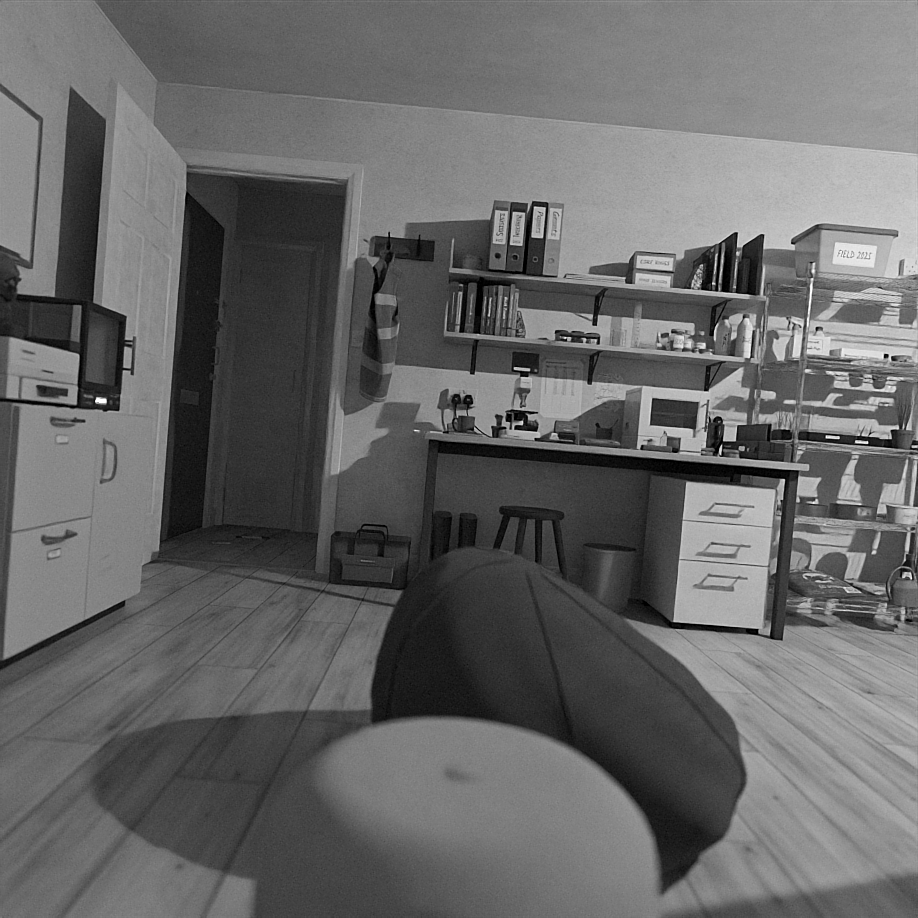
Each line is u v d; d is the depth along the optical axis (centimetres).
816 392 372.9
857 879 129.3
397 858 67.2
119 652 219.1
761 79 311.7
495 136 366.0
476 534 371.3
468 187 366.4
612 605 331.0
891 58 288.1
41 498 199.8
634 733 121.7
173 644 231.3
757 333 351.3
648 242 369.0
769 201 369.7
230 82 355.3
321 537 368.8
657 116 353.1
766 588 310.3
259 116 363.3
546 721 121.0
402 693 129.1
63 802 132.5
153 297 333.9
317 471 513.7
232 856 120.3
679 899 118.9
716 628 319.6
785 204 369.9
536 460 361.3
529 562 159.5
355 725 179.0
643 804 115.3
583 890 67.5
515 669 127.2
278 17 295.7
